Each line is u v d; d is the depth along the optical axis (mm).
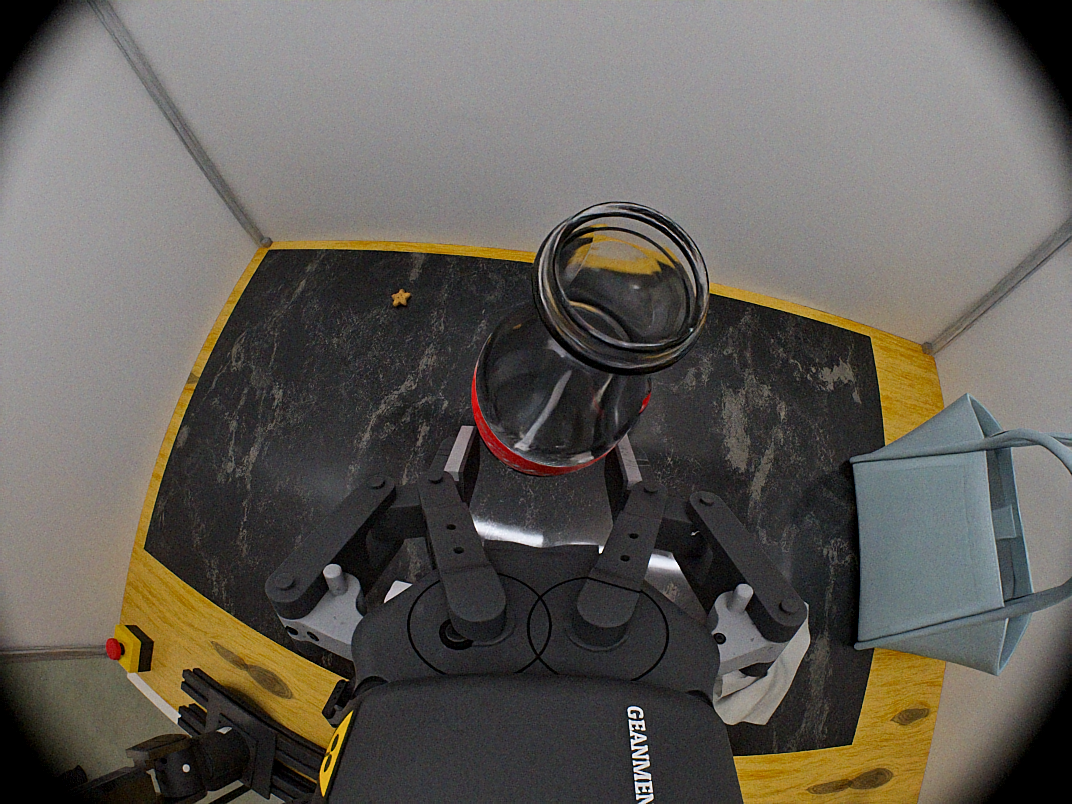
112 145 342
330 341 649
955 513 272
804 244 499
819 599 427
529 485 532
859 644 370
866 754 307
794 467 507
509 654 74
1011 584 209
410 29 337
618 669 70
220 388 635
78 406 399
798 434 525
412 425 577
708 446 532
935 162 278
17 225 235
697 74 332
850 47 224
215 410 617
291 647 452
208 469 571
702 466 522
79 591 375
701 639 76
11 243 234
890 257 441
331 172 579
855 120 295
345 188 613
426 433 571
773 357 578
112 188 375
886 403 530
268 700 417
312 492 546
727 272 610
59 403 360
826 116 311
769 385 560
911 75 211
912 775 266
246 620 467
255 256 775
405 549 507
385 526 125
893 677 352
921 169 298
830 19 208
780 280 584
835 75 261
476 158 524
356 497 118
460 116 458
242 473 564
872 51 214
